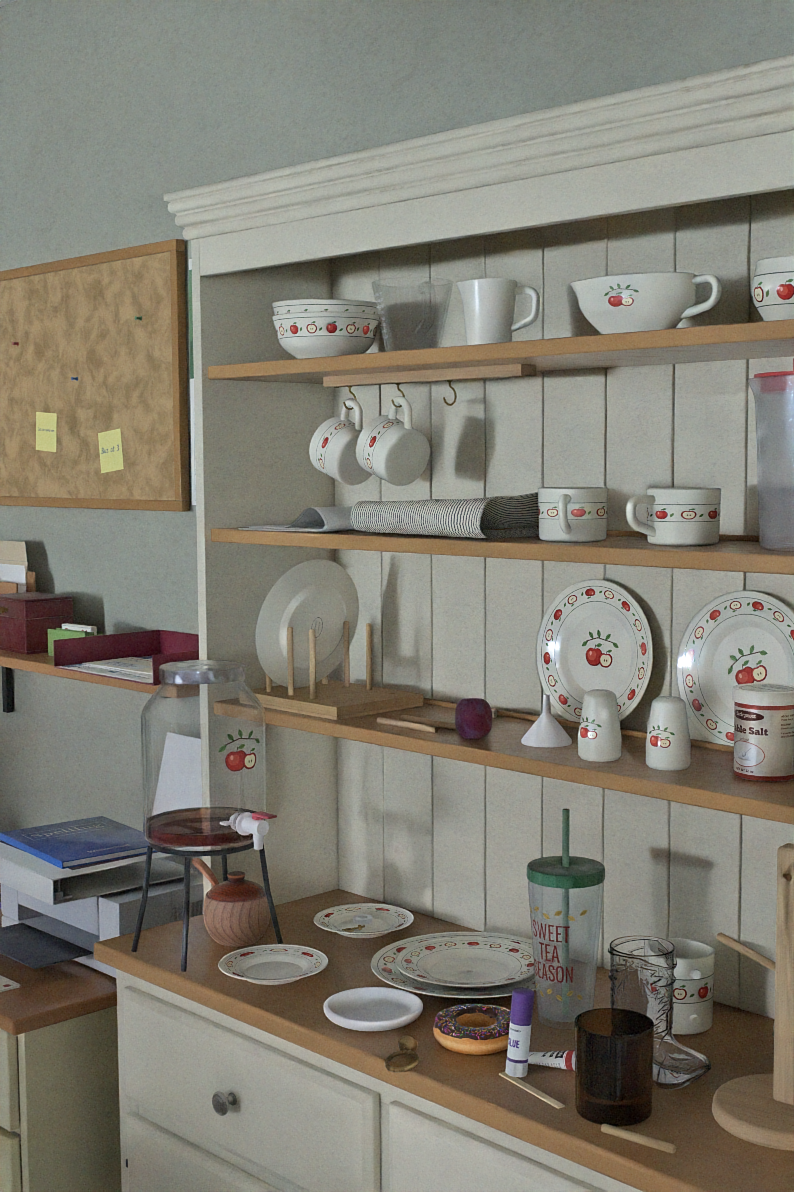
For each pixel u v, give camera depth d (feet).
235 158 8.436
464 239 7.171
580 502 5.979
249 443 7.562
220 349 7.403
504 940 7.007
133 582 9.449
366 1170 6.010
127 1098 7.264
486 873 7.357
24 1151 7.428
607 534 6.496
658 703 5.782
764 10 5.990
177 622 9.140
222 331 7.404
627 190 5.442
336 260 7.827
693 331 5.320
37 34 9.807
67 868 7.779
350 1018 6.233
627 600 6.559
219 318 7.387
